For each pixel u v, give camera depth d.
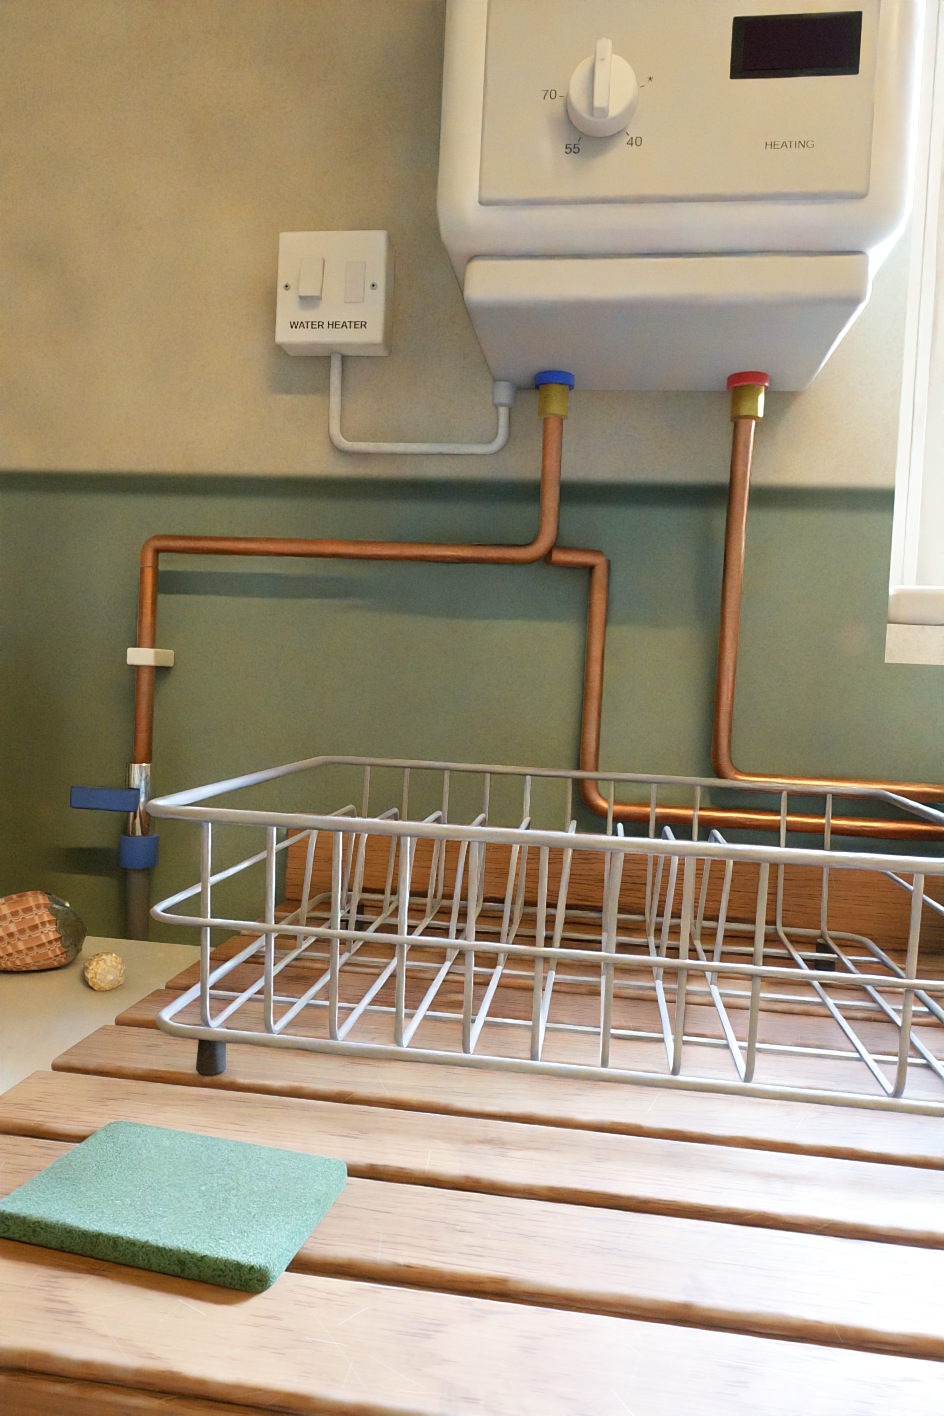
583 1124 0.419
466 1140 0.394
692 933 0.652
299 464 0.801
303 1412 0.252
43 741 0.840
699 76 0.544
